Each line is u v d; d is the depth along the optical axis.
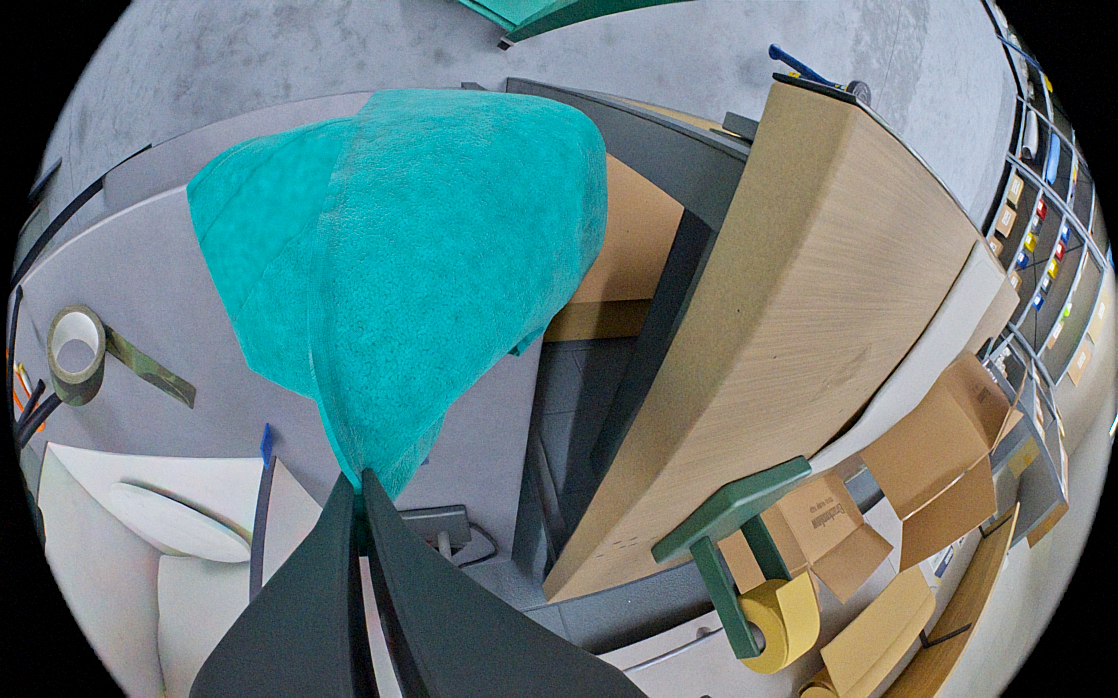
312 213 0.127
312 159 0.118
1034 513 0.446
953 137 1.032
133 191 0.349
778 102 0.091
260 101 0.527
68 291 0.070
